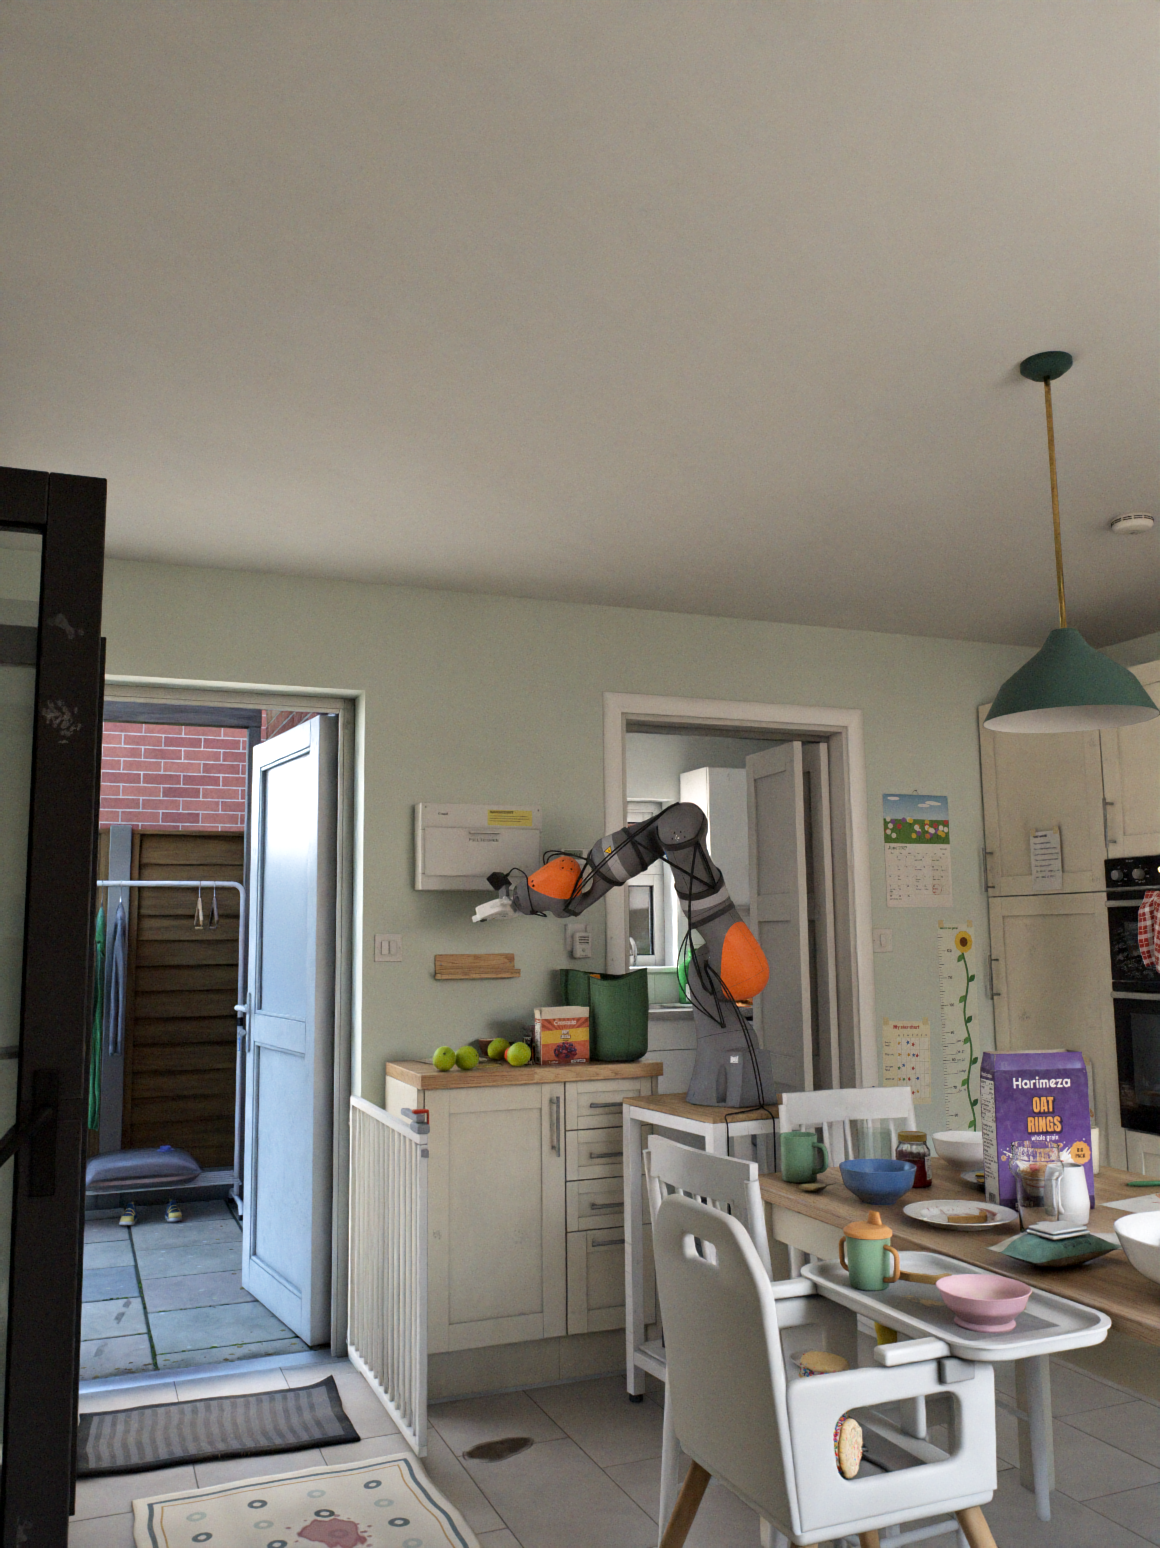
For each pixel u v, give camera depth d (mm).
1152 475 3087
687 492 3177
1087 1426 3175
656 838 3427
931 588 4094
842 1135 3293
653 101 1677
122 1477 2938
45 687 1874
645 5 1501
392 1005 3818
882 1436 1772
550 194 1887
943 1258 2020
